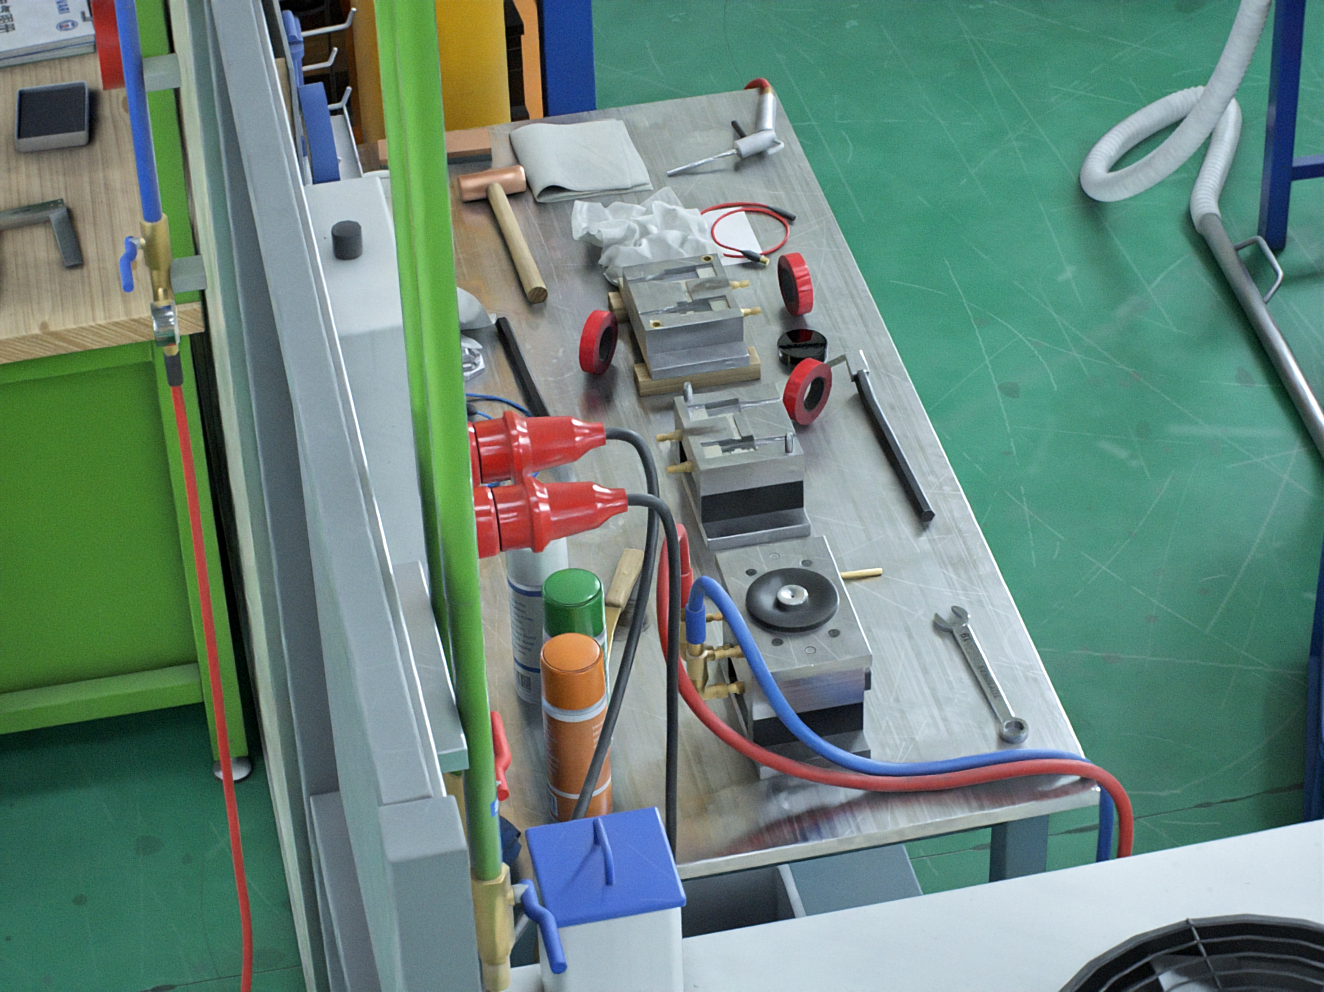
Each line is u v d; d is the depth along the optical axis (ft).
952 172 19.252
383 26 7.249
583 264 13.893
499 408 13.119
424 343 7.312
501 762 8.750
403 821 6.742
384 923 9.911
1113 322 18.030
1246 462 17.024
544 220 14.165
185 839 15.065
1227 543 16.512
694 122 14.751
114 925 14.640
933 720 11.611
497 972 8.493
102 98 14.973
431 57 6.863
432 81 6.897
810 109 19.840
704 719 11.109
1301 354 17.753
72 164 14.536
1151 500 16.800
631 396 13.155
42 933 14.608
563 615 11.093
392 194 7.538
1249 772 15.199
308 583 11.090
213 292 12.329
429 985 6.891
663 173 14.428
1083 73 20.097
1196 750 15.330
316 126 10.577
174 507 14.557
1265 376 17.605
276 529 10.928
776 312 13.578
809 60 20.292
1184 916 9.670
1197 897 9.729
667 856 9.131
